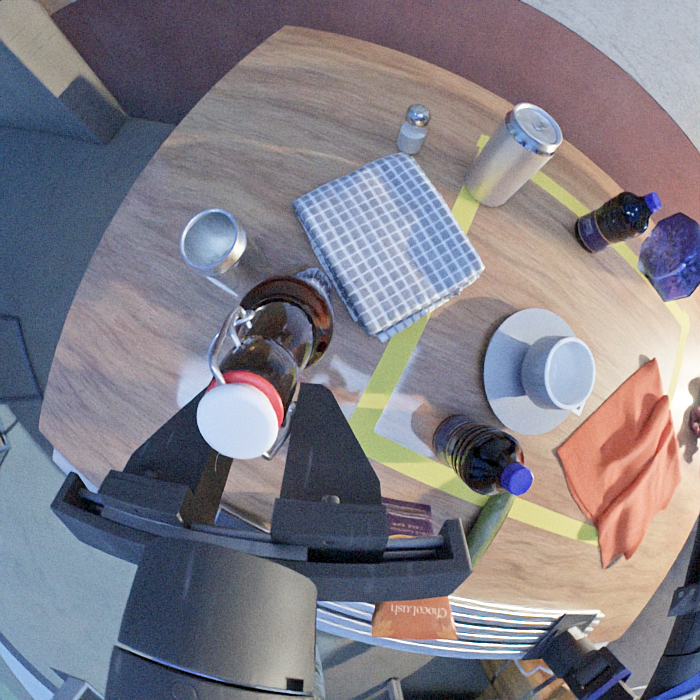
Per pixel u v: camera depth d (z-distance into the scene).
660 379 0.384
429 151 0.393
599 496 0.383
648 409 0.387
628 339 0.395
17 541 0.994
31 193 1.077
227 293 0.378
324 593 0.084
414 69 0.399
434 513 0.377
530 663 0.660
